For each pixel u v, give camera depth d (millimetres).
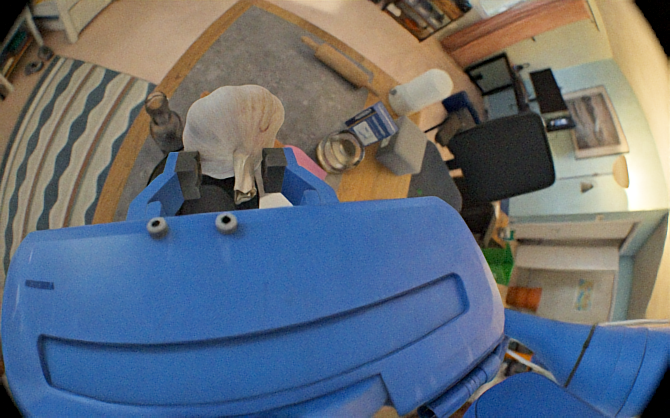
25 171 381
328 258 64
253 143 103
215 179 311
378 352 52
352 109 493
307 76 439
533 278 3724
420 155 500
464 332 58
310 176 97
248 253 58
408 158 478
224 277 51
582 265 1926
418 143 501
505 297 2871
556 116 1646
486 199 1035
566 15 754
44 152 470
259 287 53
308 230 68
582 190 1071
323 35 466
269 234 63
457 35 1981
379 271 66
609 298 1823
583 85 1231
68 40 394
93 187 677
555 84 1486
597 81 1012
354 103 497
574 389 66
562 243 2552
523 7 1086
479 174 1022
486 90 2676
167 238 52
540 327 140
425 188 1041
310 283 58
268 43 394
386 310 61
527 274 3726
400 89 514
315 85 448
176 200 84
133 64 739
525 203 1901
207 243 55
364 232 74
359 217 77
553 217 1625
